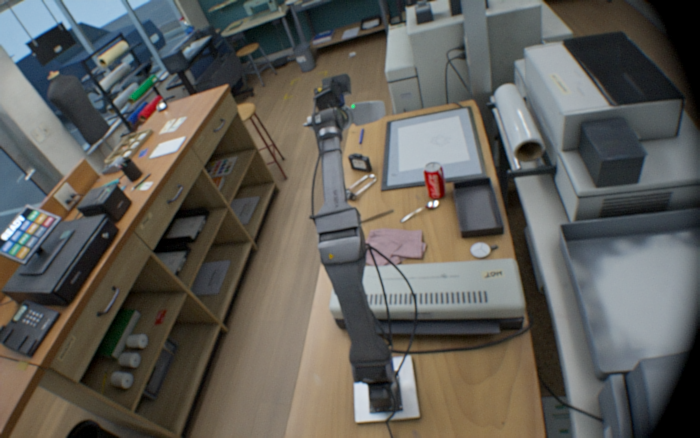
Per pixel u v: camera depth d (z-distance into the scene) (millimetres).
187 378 1980
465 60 1516
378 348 701
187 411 1836
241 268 2454
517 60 1459
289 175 3236
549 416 1173
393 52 1744
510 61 1470
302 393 902
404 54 1683
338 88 827
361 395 833
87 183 2080
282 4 5090
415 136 1468
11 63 2746
